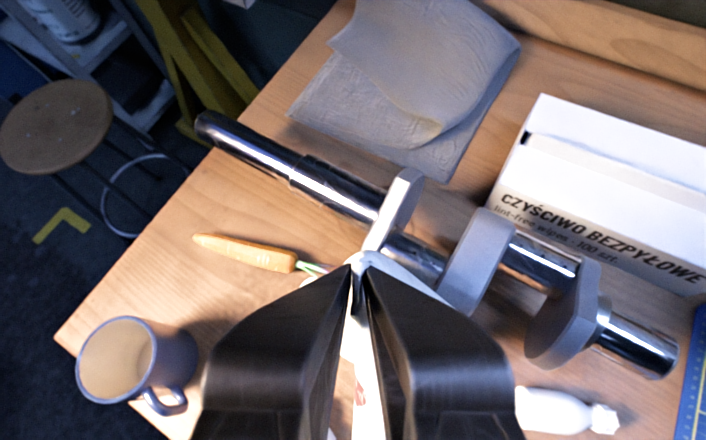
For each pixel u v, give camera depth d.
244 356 0.070
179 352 0.392
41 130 0.971
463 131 0.519
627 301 0.416
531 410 0.346
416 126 0.523
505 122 0.522
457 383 0.067
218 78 1.096
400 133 0.522
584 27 0.527
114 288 0.479
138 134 1.140
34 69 1.649
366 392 0.152
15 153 0.948
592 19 0.512
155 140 1.710
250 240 0.487
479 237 0.338
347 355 0.335
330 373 0.107
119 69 1.737
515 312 0.423
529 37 0.578
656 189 0.385
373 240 0.349
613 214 0.385
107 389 0.367
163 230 0.505
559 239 0.443
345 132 0.536
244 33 1.057
